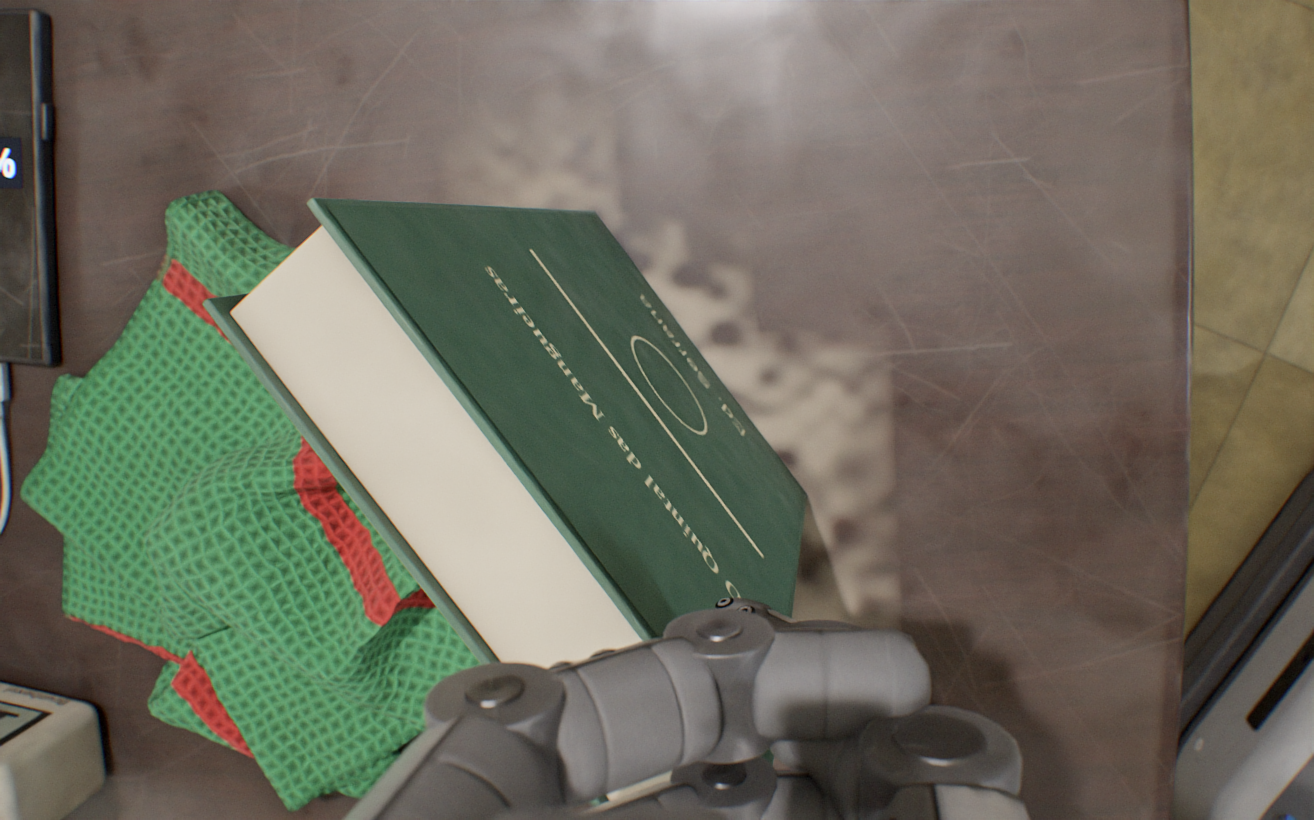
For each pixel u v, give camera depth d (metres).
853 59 0.354
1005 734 0.126
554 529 0.185
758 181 0.368
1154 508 0.366
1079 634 0.380
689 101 0.367
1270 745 0.721
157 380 0.423
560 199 0.382
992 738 0.125
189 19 0.394
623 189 0.377
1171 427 0.359
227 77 0.396
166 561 0.376
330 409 0.188
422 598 0.414
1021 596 0.381
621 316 0.312
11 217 0.416
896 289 0.367
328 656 0.387
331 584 0.400
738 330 0.380
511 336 0.218
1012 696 0.390
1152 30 0.334
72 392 0.426
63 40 0.406
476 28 0.375
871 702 0.132
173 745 0.469
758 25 0.357
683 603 0.206
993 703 0.392
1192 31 0.857
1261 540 0.933
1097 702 0.384
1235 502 0.931
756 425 0.386
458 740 0.110
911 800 0.114
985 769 0.119
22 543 0.462
